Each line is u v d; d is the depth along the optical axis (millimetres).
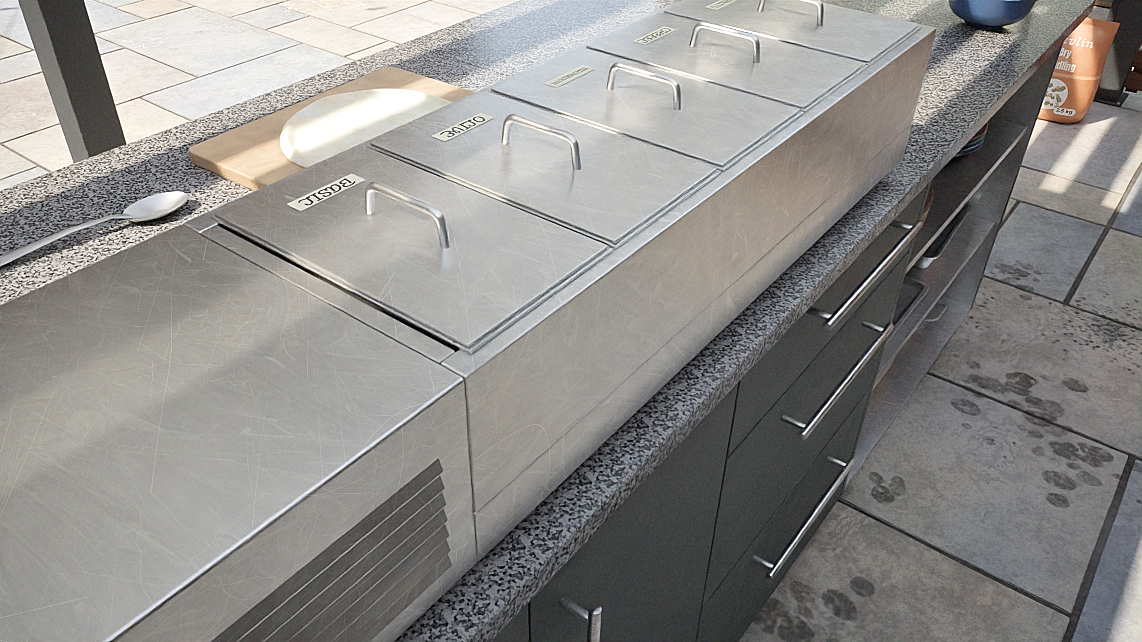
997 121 2125
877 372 1778
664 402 870
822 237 1123
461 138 848
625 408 803
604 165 808
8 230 1103
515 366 623
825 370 1354
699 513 1106
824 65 1017
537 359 644
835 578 1830
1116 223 3014
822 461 1589
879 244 1331
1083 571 1855
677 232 753
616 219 731
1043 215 3049
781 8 1179
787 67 1010
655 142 849
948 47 1684
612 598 965
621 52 1039
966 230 2228
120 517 480
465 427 601
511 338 612
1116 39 3718
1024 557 1881
